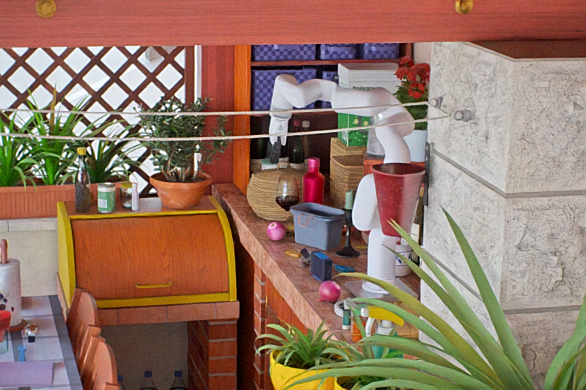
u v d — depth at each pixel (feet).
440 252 9.826
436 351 9.985
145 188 20.697
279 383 9.854
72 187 19.683
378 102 15.148
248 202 19.692
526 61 8.470
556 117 8.574
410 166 10.015
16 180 19.987
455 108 9.336
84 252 18.291
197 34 8.717
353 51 19.987
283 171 18.887
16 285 16.526
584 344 8.981
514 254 8.746
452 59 9.408
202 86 20.364
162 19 8.641
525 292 8.791
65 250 18.421
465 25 9.138
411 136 17.236
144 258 18.427
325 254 17.225
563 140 8.581
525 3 9.204
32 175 20.265
